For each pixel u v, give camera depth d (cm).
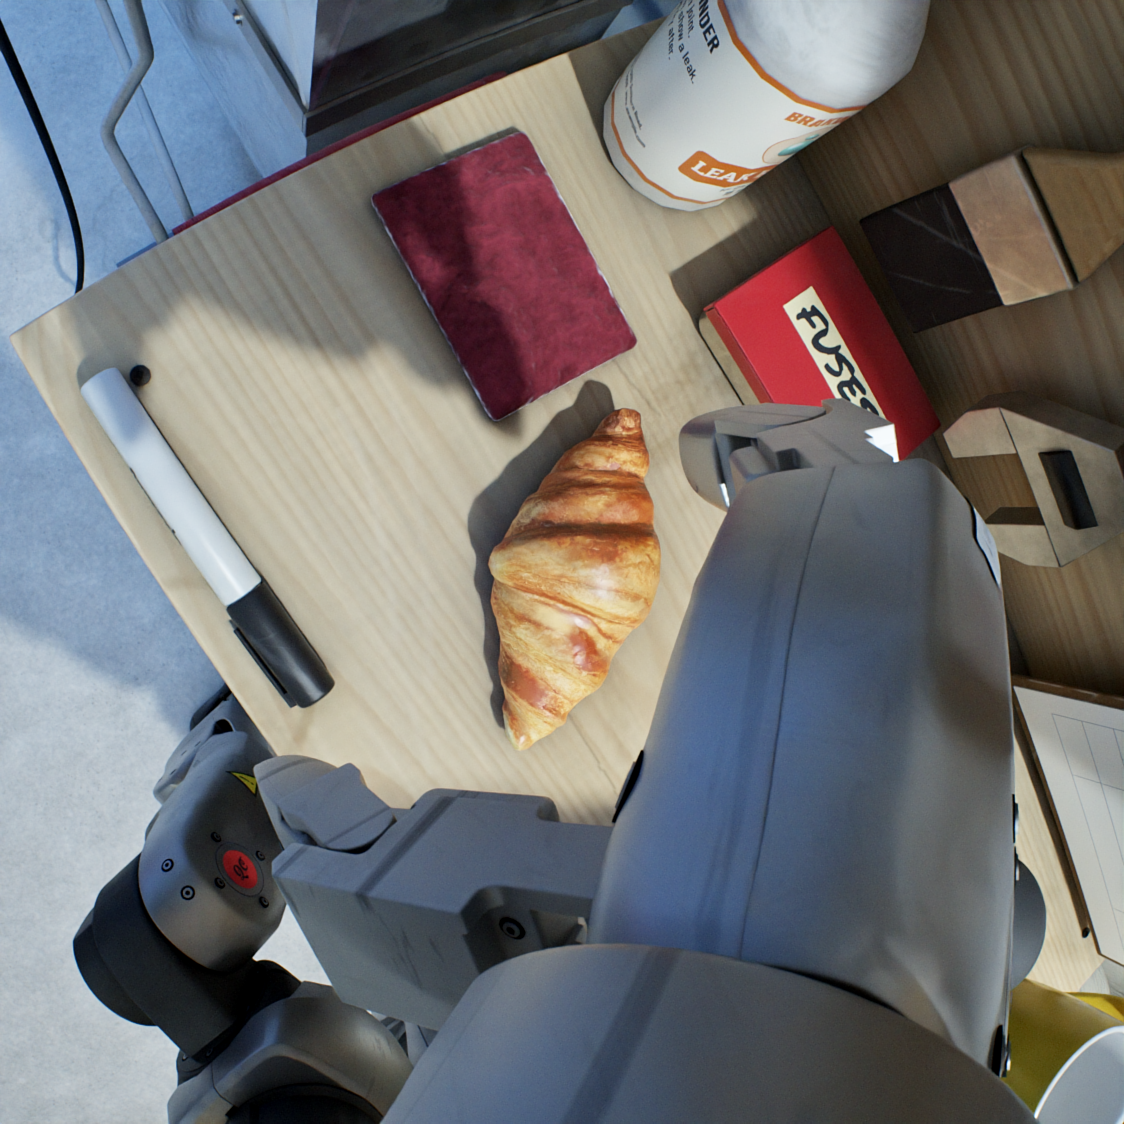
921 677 7.3
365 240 30.0
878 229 30.4
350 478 30.5
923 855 6.4
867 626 7.9
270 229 28.8
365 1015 46.8
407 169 30.2
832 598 8.3
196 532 27.4
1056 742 39.1
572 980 5.7
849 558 8.8
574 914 9.3
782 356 32.9
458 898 9.6
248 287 28.7
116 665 102.8
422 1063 5.9
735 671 8.2
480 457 32.1
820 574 8.7
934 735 7.0
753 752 7.5
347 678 31.1
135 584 103.0
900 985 5.8
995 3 22.9
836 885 6.4
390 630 31.5
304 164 37.2
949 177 29.2
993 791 7.2
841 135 32.5
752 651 8.3
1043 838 44.4
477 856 10.3
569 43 56.0
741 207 34.9
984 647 8.2
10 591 97.6
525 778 33.7
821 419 15.2
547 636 30.2
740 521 10.6
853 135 31.9
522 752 33.6
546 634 30.2
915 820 6.6
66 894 102.1
